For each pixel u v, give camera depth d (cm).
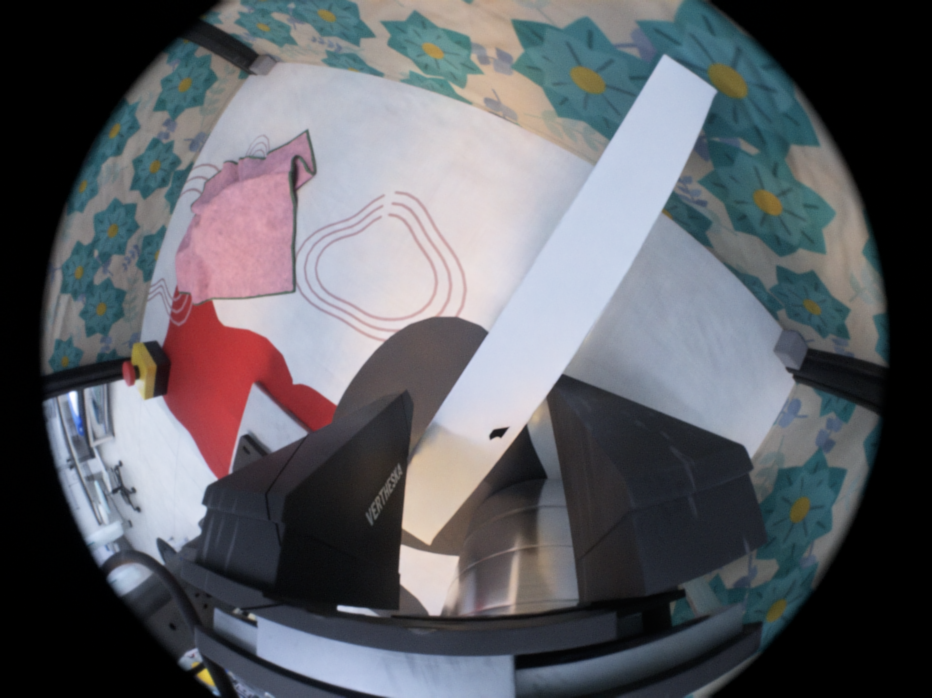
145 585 9.7
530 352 11.1
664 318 25.1
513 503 25.4
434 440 12.1
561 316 10.7
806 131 5.1
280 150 29.4
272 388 33.3
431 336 29.1
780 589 10.2
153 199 29.6
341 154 28.7
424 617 6.6
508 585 15.9
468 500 30.3
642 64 10.3
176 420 38.9
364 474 8.5
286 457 7.0
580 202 10.1
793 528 13.4
